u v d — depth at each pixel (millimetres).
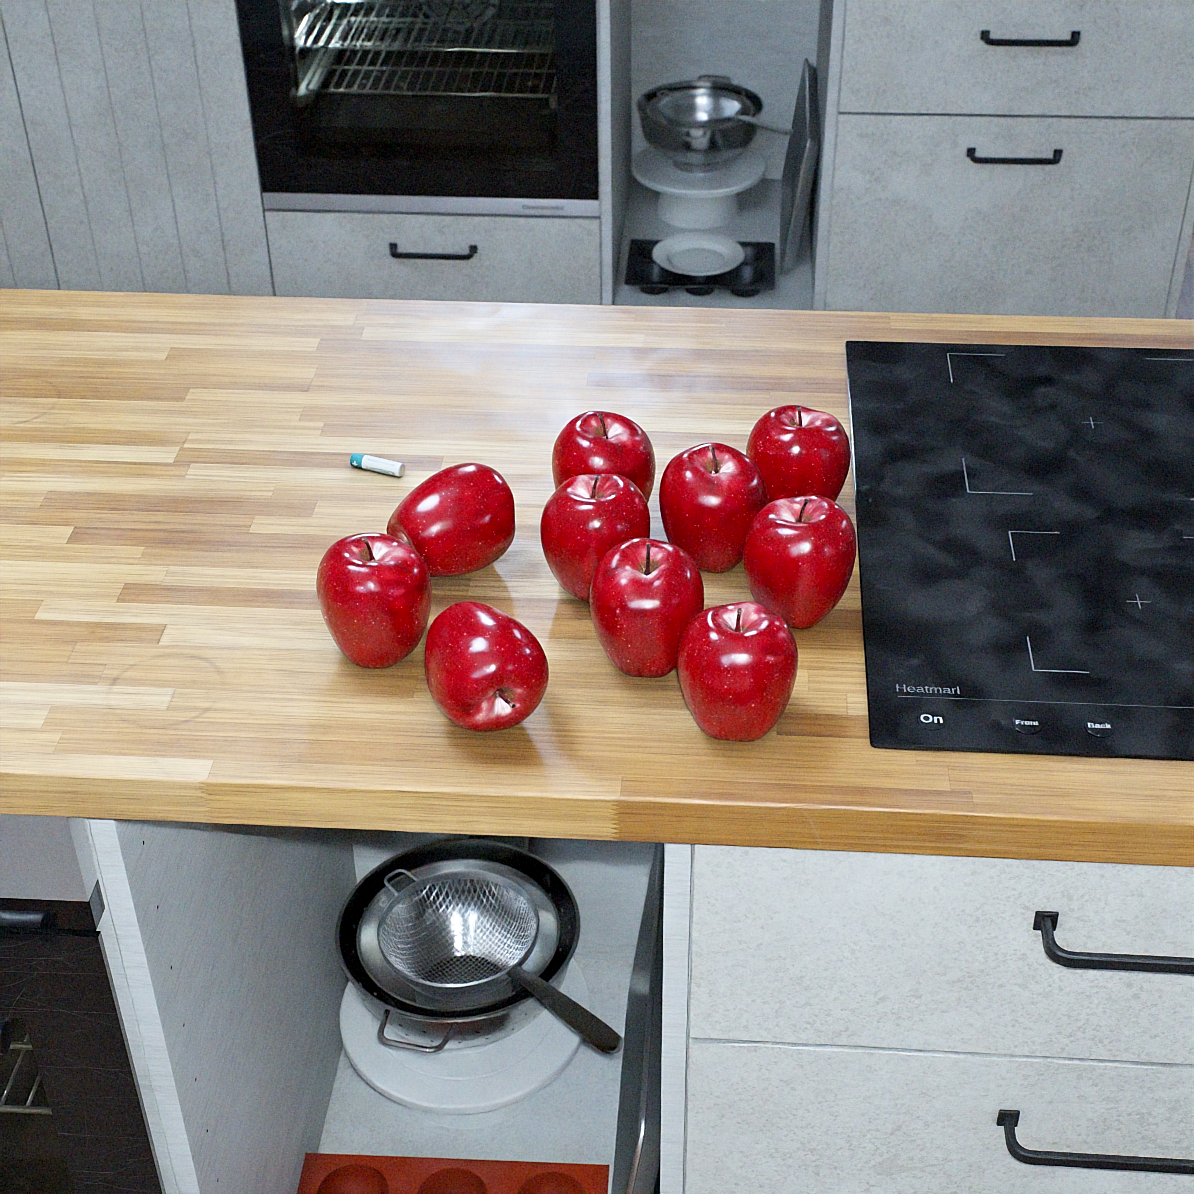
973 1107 1302
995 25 2985
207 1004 1467
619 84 3342
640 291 3409
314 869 1839
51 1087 1365
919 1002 1241
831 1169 1356
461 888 1957
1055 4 2958
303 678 1223
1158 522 1350
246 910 1578
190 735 1178
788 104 3701
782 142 3749
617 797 1129
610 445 1299
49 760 1160
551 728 1180
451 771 1148
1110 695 1195
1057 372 1524
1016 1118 1302
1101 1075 1272
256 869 1607
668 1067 1333
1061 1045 1256
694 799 1126
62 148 3234
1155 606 1270
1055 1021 1242
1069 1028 1245
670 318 1614
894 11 2983
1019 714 1180
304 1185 1792
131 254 3349
